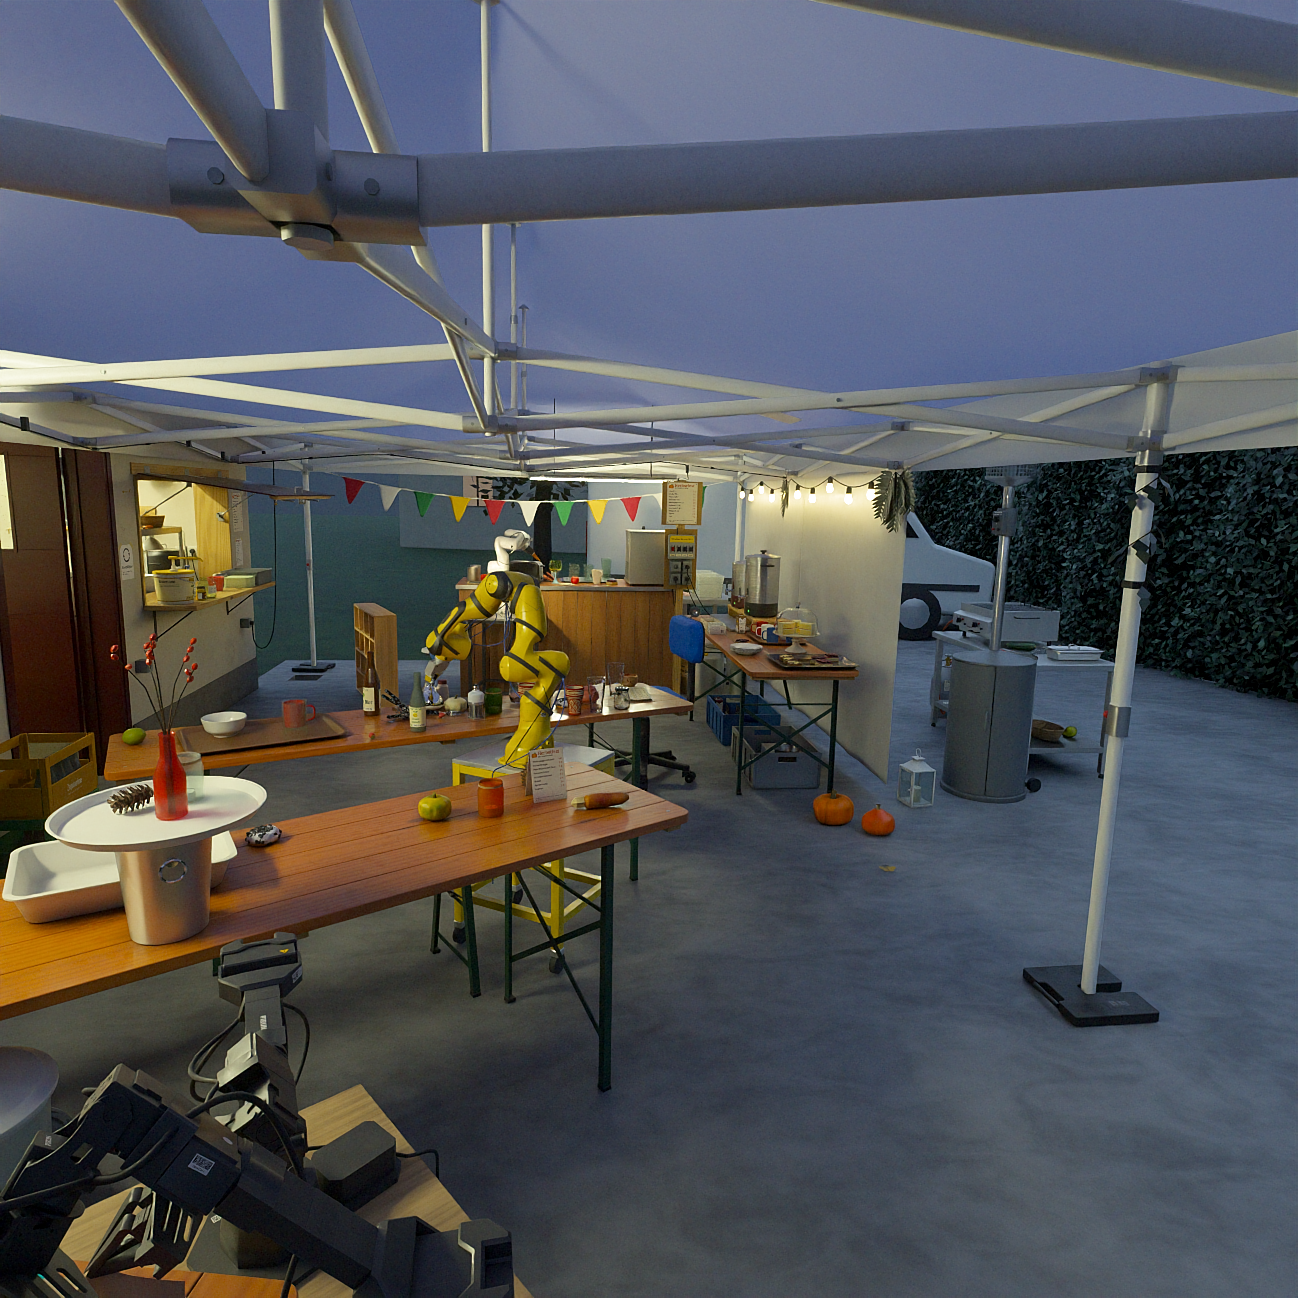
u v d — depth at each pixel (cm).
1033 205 194.3
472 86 262.7
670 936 331.4
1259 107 141.9
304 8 54.4
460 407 710.7
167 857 166.9
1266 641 761.2
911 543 1042.2
